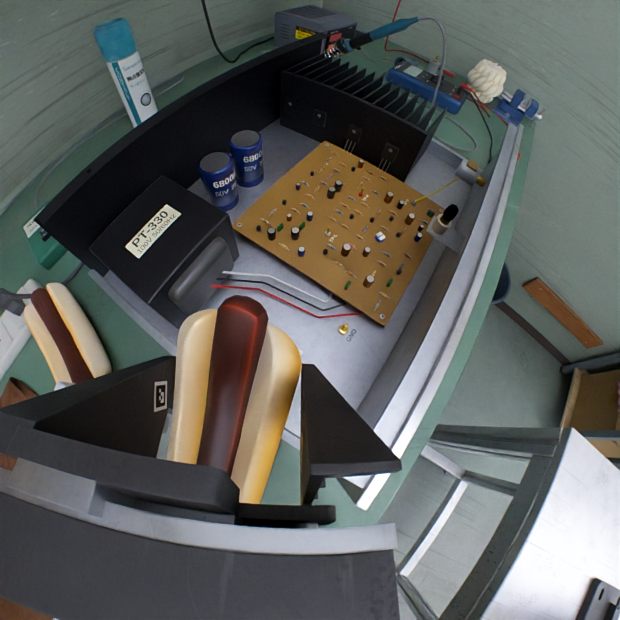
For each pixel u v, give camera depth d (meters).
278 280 0.265
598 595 0.166
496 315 1.185
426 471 0.942
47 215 0.152
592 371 1.023
